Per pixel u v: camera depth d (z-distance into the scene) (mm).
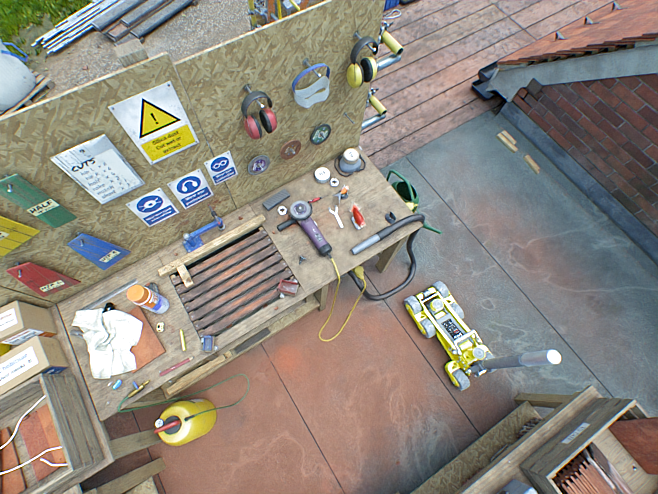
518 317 2453
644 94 2114
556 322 2442
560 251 2641
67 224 1277
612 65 2161
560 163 2807
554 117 2666
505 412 2227
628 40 2019
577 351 2372
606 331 2425
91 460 1332
